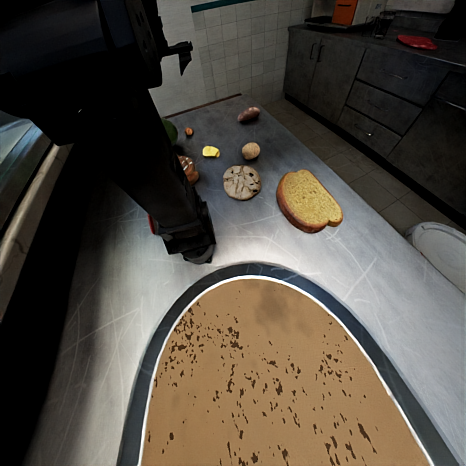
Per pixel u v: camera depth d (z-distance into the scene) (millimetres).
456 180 763
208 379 174
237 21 1459
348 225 290
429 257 611
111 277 286
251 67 1776
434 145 829
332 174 377
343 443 135
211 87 1769
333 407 147
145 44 86
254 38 1598
